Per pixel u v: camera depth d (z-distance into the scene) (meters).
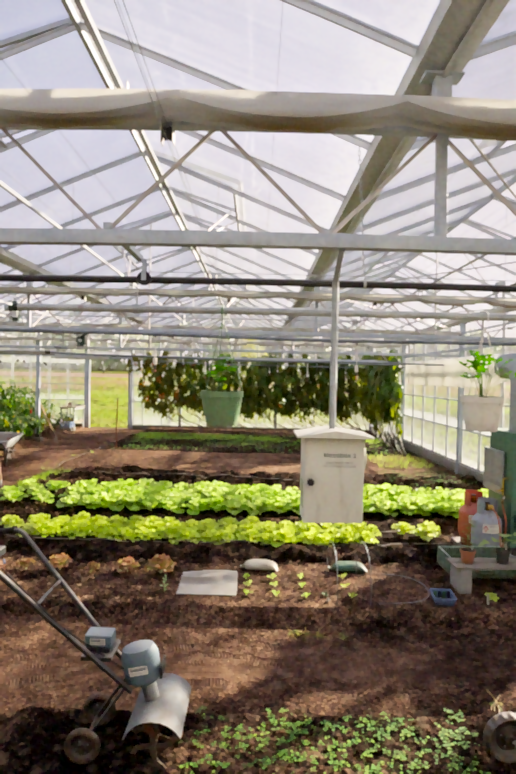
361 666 3.335
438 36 1.691
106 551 5.082
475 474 9.082
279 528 6.082
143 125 1.791
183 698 2.473
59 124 1.717
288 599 4.141
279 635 3.738
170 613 3.945
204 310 2.328
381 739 2.506
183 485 7.693
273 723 2.622
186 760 2.343
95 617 3.915
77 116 1.685
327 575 4.665
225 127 1.859
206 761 2.328
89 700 2.539
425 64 1.846
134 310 2.325
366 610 3.979
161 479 8.715
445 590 4.219
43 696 2.923
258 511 6.810
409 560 5.052
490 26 1.629
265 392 17.365
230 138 1.865
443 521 6.620
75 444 13.651
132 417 17.901
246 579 4.528
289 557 5.076
